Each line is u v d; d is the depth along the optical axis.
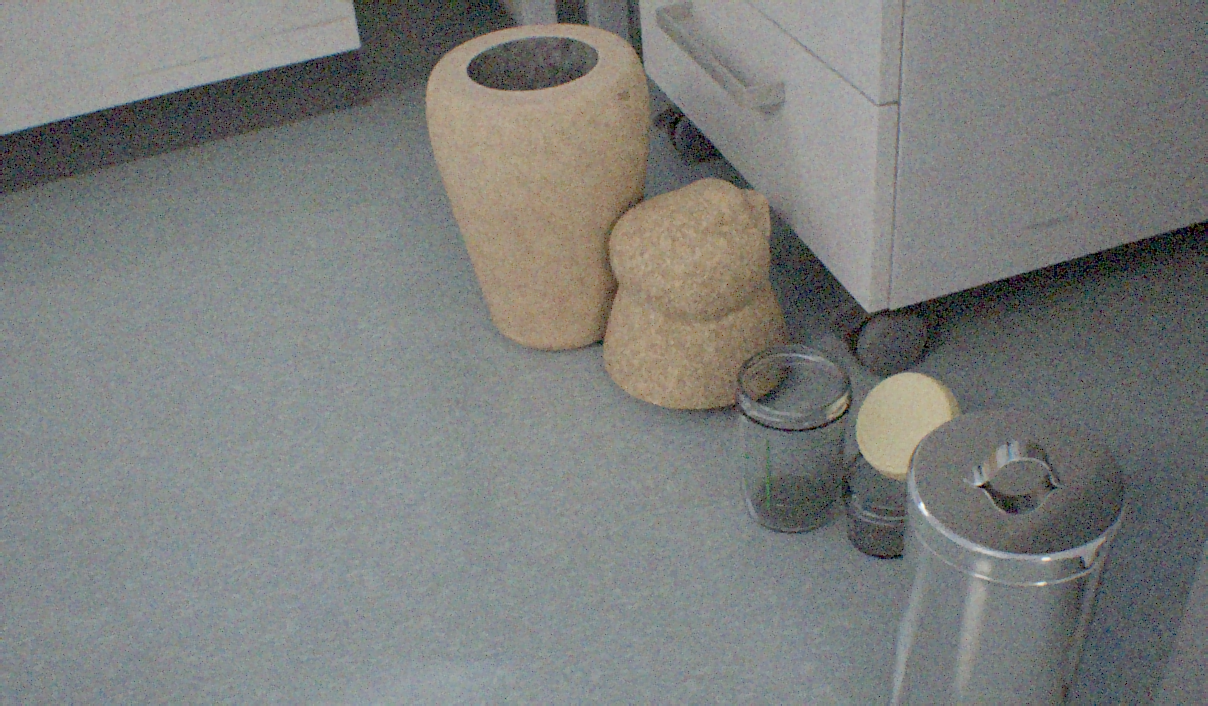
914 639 0.654
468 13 1.781
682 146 1.355
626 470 0.991
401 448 1.033
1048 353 1.065
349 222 1.333
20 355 1.185
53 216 1.407
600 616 0.873
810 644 0.838
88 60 1.352
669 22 1.134
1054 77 0.910
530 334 1.102
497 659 0.849
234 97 1.500
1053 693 0.642
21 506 1.008
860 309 1.035
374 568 0.926
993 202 0.957
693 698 0.810
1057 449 0.627
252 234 1.331
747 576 0.892
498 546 0.935
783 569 0.895
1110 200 0.999
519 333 1.108
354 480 1.006
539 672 0.838
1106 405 1.005
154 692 0.843
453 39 1.709
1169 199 1.022
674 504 0.957
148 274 1.284
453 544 0.940
